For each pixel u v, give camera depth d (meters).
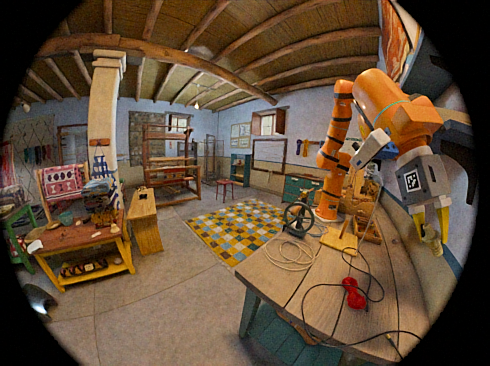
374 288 0.221
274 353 0.347
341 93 0.411
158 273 0.981
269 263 0.402
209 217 2.184
